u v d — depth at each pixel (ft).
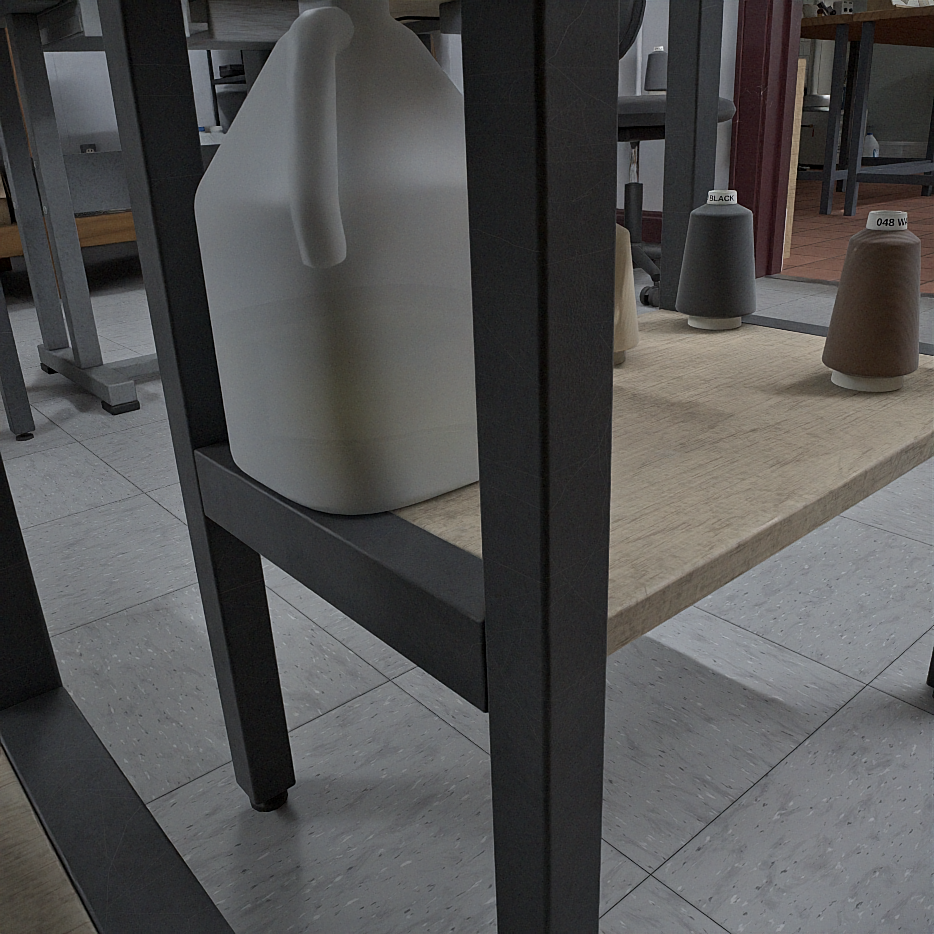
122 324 7.620
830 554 3.229
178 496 3.992
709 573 1.234
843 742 2.274
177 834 2.070
